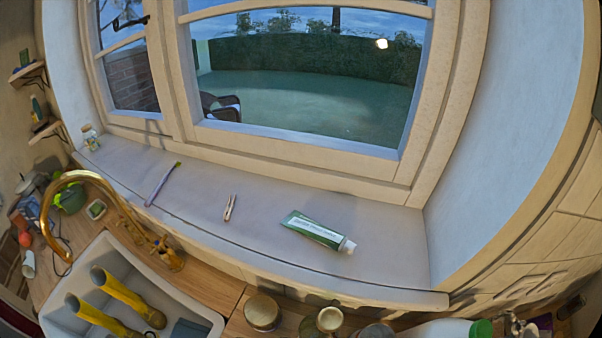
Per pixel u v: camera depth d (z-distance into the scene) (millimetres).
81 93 528
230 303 377
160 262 440
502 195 139
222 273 441
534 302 160
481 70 192
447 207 264
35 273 217
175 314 493
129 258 435
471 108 227
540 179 87
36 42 304
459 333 144
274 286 368
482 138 195
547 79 70
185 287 394
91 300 365
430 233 299
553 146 71
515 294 141
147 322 418
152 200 375
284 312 367
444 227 256
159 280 402
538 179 88
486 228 154
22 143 421
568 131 55
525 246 115
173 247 487
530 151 103
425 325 205
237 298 389
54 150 682
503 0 100
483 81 190
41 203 154
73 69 450
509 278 148
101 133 683
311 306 379
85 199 576
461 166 245
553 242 91
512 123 133
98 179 282
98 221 511
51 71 344
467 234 189
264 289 414
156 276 410
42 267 257
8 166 315
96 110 629
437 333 171
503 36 126
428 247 289
